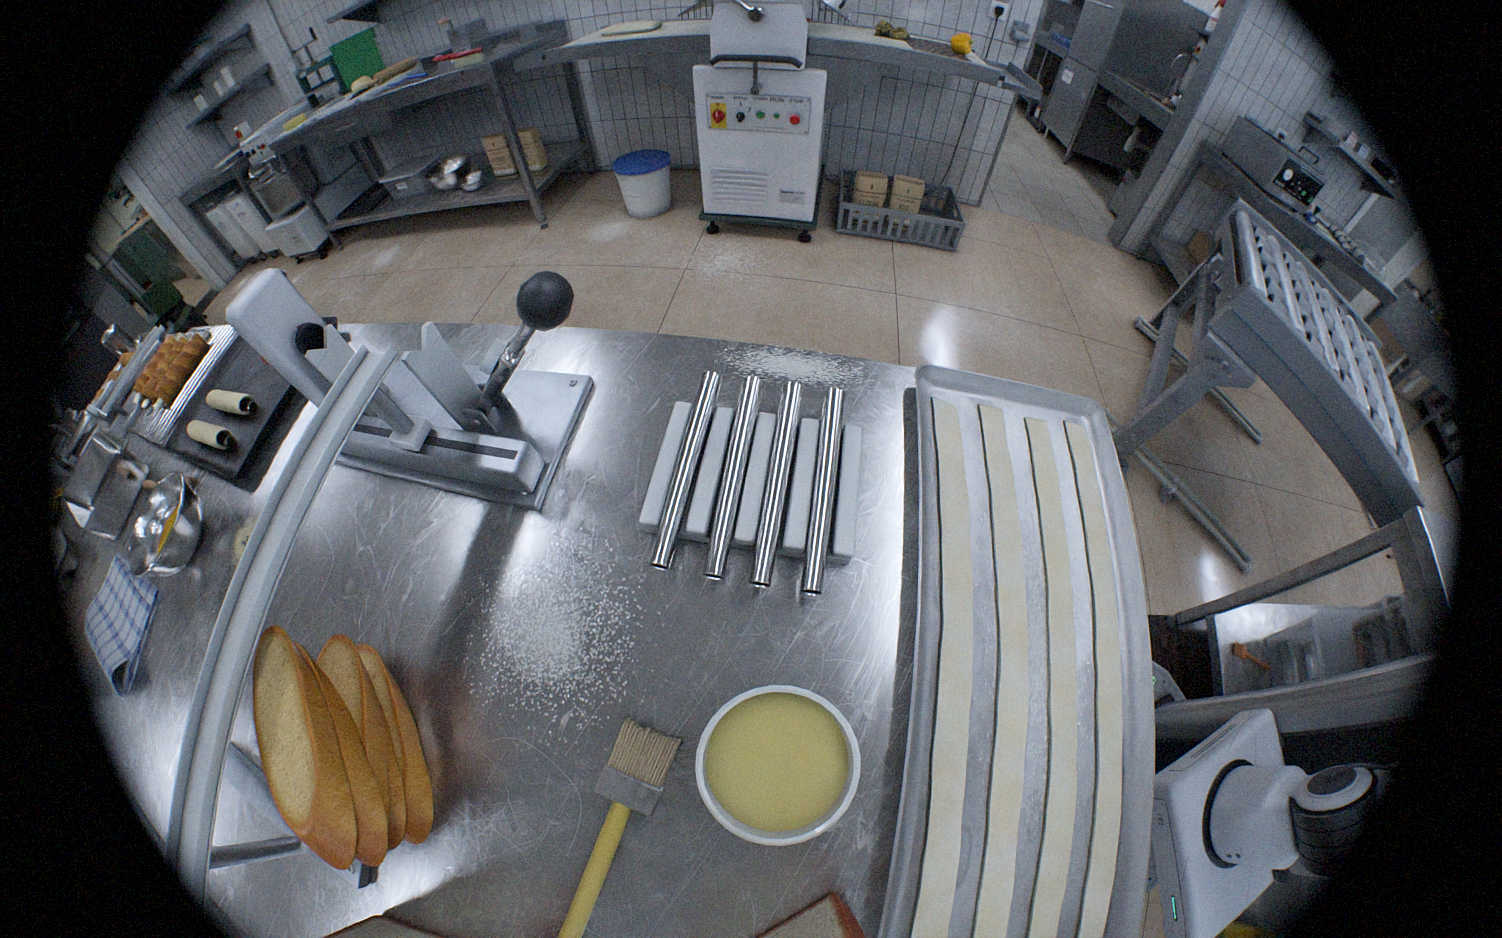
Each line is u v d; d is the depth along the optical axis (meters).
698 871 0.215
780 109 1.361
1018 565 0.307
